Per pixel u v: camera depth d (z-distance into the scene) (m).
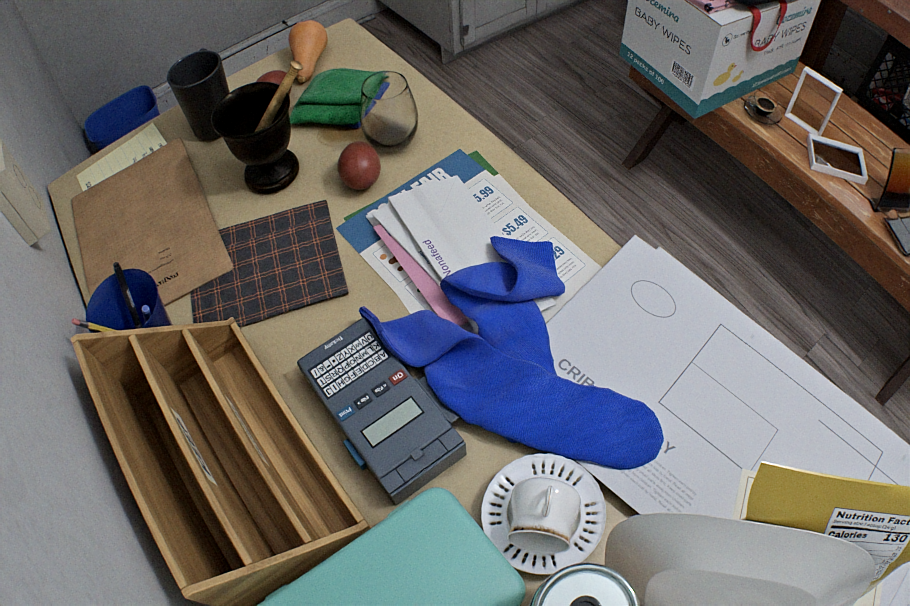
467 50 2.462
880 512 0.380
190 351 0.682
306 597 0.501
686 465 0.636
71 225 0.861
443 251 0.784
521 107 2.292
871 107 1.928
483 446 0.674
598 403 0.666
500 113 2.276
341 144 0.924
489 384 0.681
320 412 0.698
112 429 0.503
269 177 0.862
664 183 2.081
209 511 0.626
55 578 0.301
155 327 0.628
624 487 0.627
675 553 0.440
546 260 0.790
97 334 0.572
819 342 1.738
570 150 2.168
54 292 0.672
